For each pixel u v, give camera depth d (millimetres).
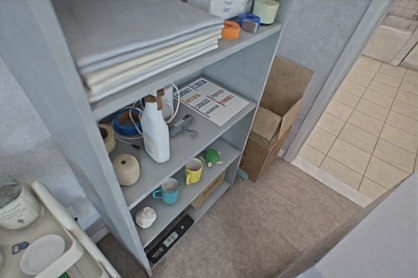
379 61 3329
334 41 1133
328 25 1114
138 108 872
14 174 672
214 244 1269
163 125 606
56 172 782
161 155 669
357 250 474
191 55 492
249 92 974
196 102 933
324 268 442
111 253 1183
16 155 646
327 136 2025
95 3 474
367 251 475
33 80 408
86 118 342
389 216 539
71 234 569
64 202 887
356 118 2267
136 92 398
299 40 1236
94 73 336
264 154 1371
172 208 950
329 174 1712
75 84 300
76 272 782
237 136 1178
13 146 627
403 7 3448
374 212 542
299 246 1312
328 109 2327
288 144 1671
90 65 328
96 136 376
